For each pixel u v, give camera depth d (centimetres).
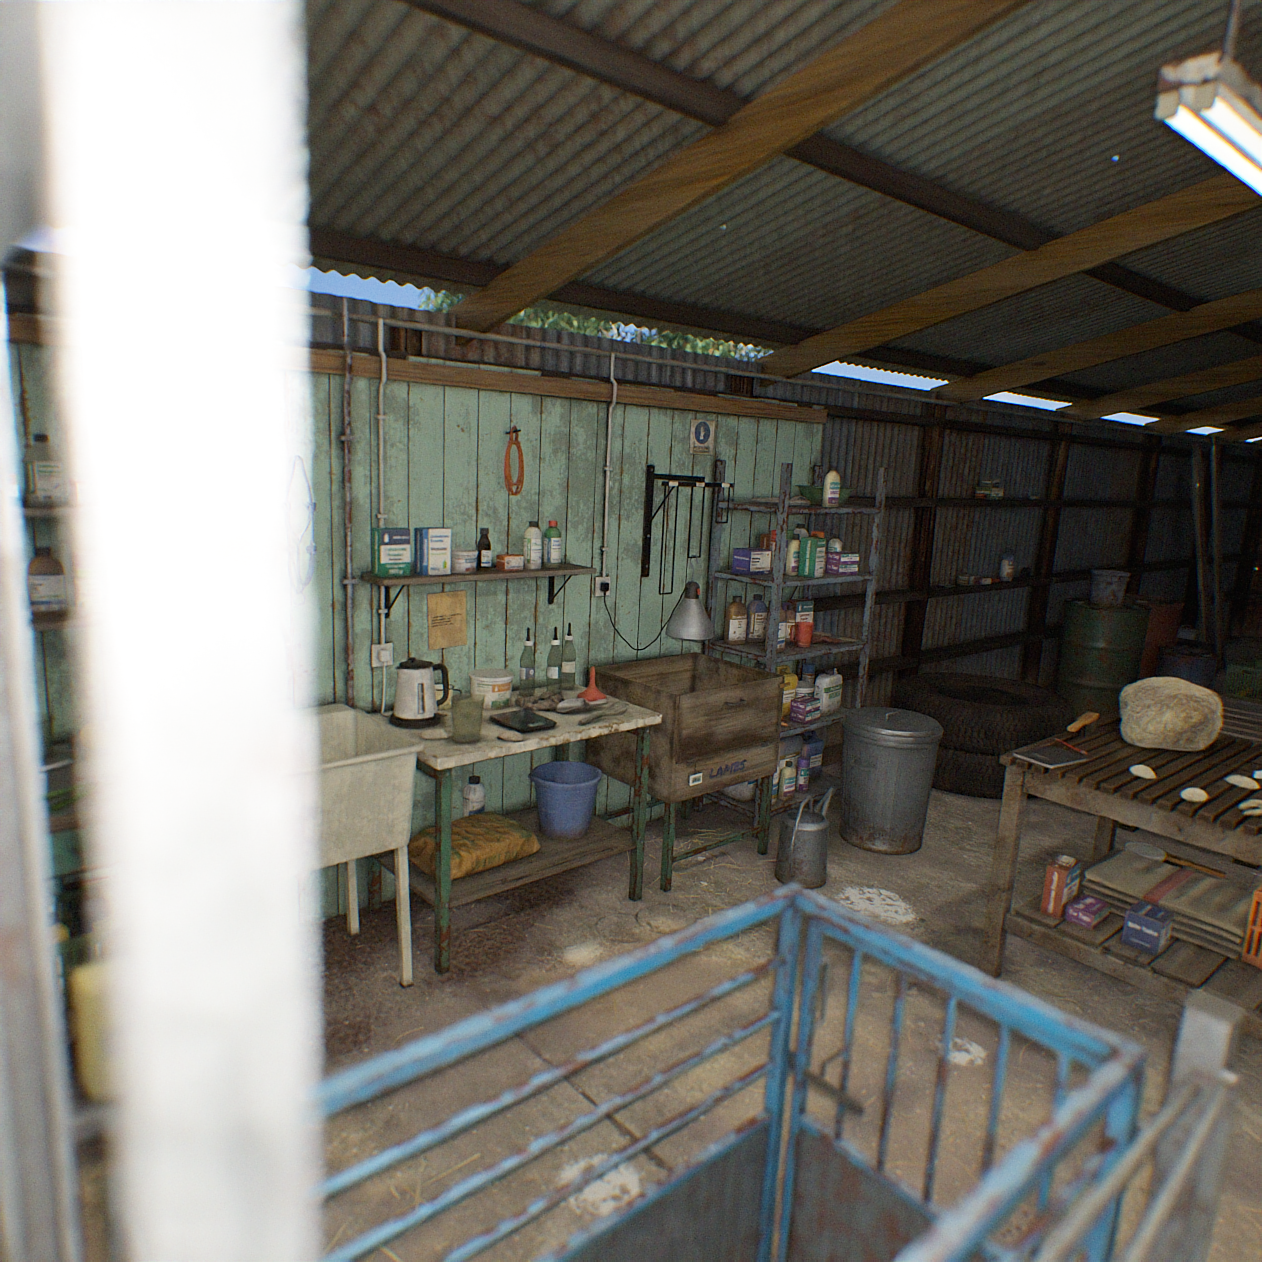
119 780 31.1
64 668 272.8
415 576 329.1
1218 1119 119.2
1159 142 304.8
